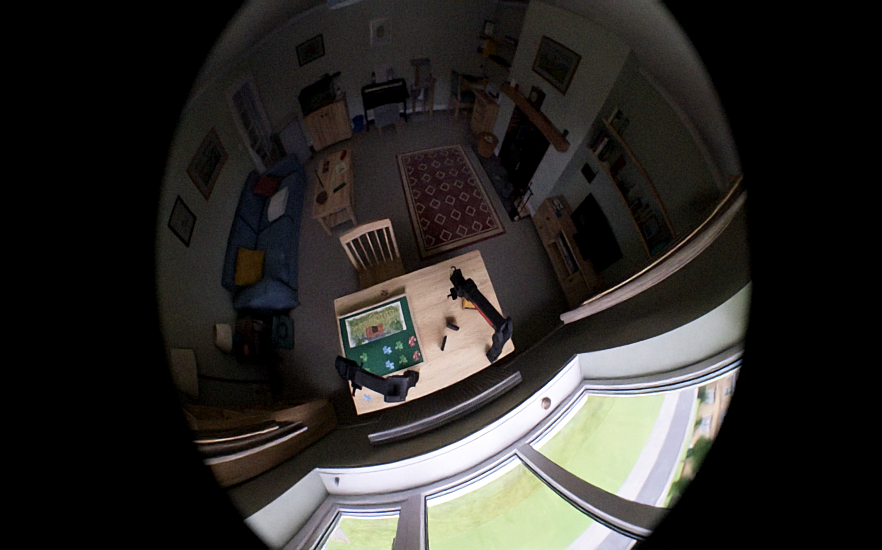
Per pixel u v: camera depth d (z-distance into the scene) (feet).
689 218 1.623
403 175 7.931
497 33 6.318
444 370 3.195
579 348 3.168
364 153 8.290
